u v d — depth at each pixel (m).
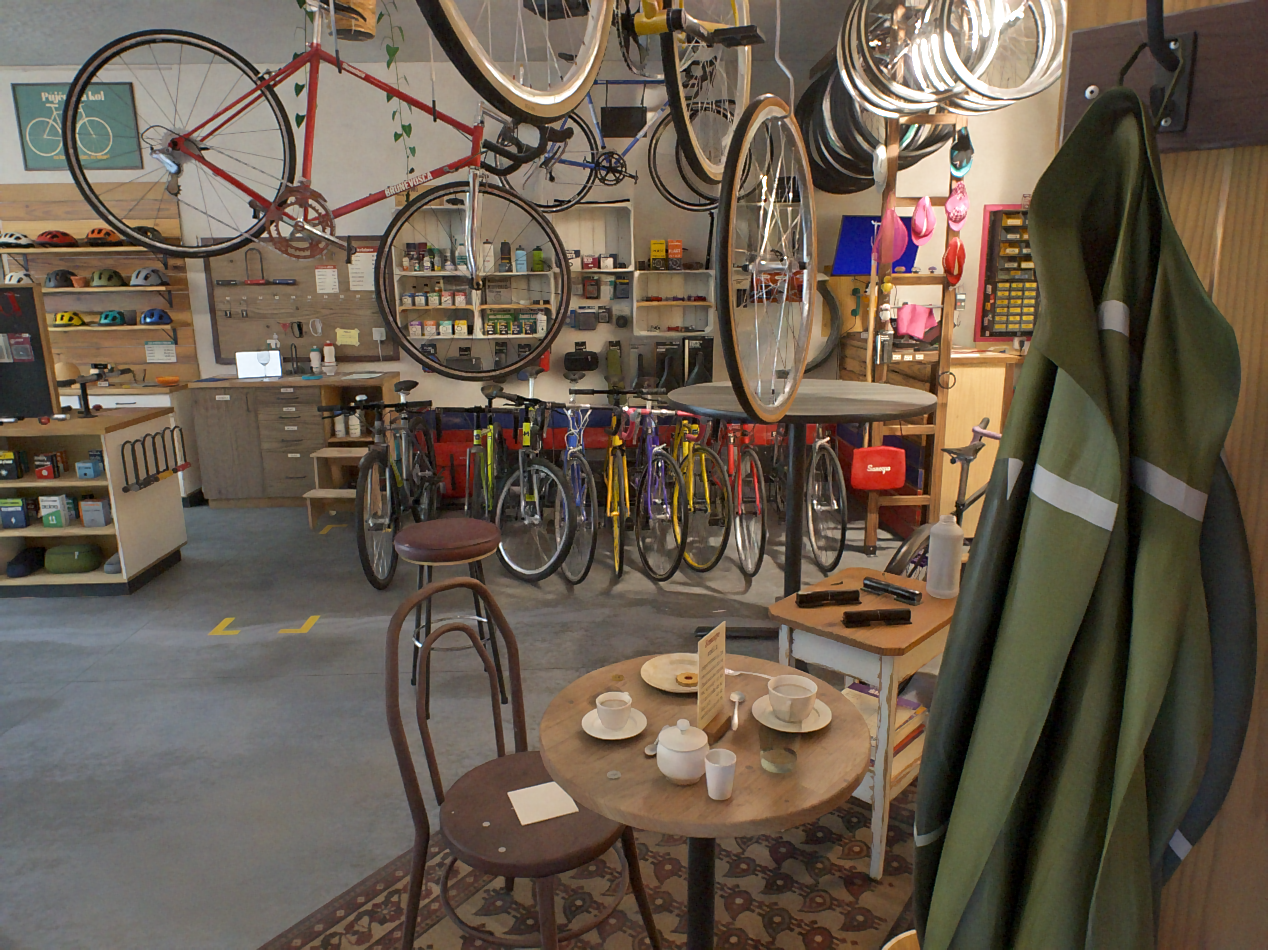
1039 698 0.557
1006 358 4.635
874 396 3.362
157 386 5.784
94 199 2.583
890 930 2.028
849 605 2.261
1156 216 0.531
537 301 5.880
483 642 3.085
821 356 6.118
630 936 2.021
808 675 1.726
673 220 6.023
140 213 5.855
